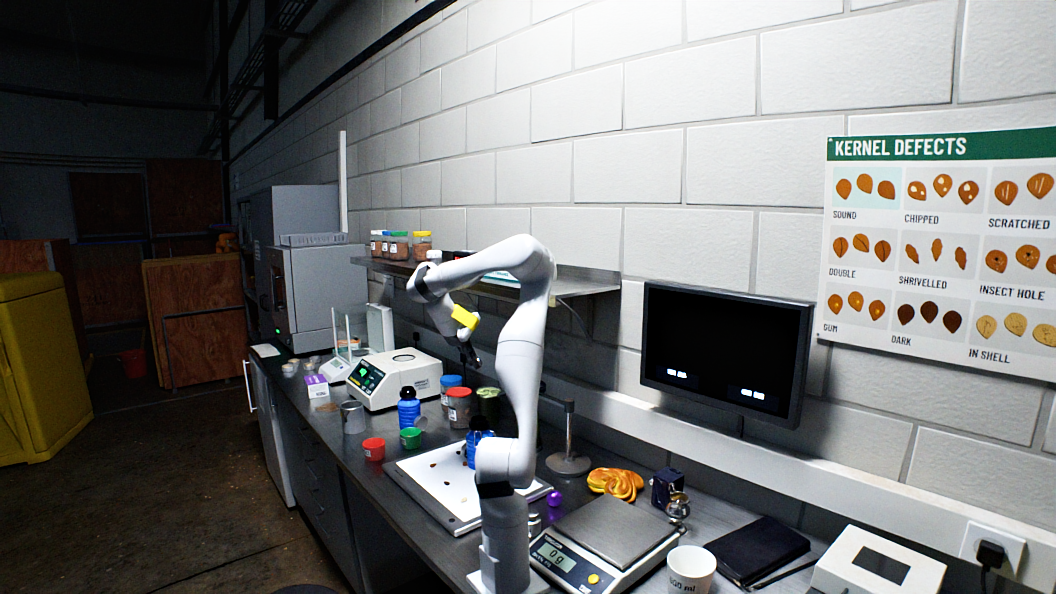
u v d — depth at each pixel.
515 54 1.641
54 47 7.810
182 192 6.878
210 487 2.669
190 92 9.588
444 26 1.957
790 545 0.994
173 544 2.133
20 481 2.592
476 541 1.081
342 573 2.073
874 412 0.941
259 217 3.178
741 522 1.135
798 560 0.976
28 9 7.666
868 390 0.946
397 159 2.400
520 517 0.867
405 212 2.391
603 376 1.527
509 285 1.403
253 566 2.048
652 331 1.259
